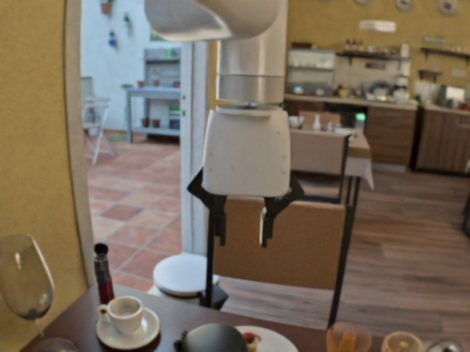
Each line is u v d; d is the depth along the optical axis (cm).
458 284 186.9
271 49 34.3
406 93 430.5
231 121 37.3
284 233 93.4
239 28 25.8
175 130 524.0
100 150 445.3
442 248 233.1
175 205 301.2
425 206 314.7
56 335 51.8
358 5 441.5
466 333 143.0
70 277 96.7
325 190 217.4
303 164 209.2
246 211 94.8
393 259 220.7
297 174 248.4
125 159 438.3
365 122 433.1
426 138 406.7
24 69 72.1
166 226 260.9
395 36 439.2
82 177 98.1
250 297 181.7
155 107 564.8
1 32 62.4
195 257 140.3
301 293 186.0
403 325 156.2
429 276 198.4
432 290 183.6
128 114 513.8
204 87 192.3
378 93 453.7
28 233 79.1
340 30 458.0
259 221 94.4
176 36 31.5
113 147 499.5
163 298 66.0
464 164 400.1
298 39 477.0
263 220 41.7
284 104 250.3
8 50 65.9
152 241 236.9
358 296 182.4
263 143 37.9
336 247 91.1
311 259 92.7
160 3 29.3
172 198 316.7
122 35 546.7
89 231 103.5
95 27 556.2
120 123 591.2
